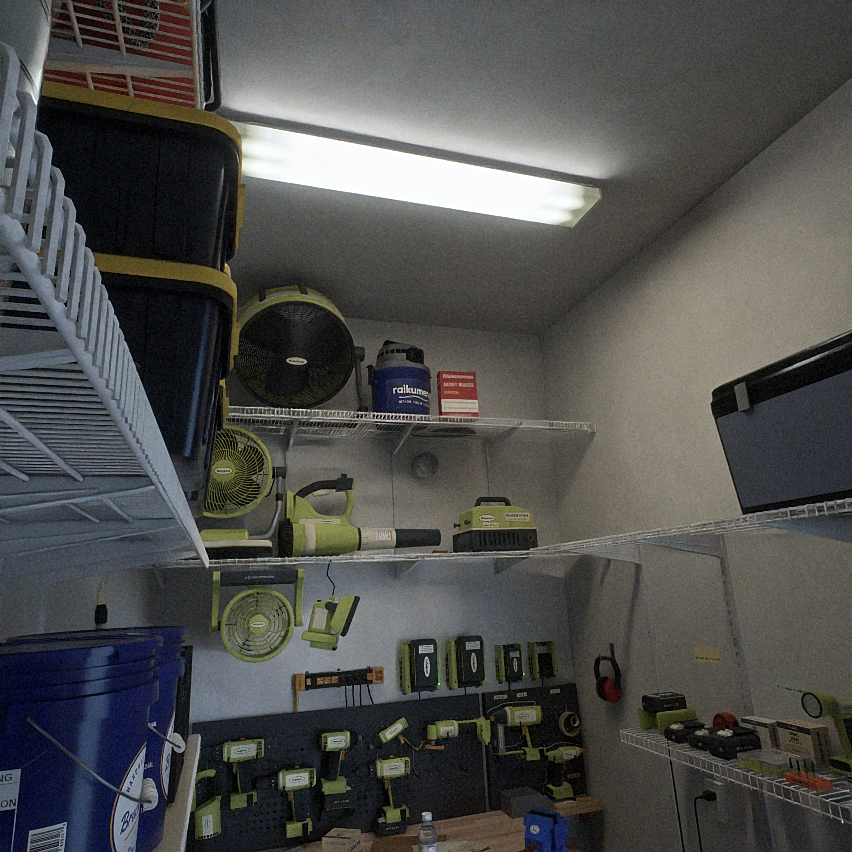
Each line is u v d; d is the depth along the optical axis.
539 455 3.116
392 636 2.655
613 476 2.627
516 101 1.694
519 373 3.206
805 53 1.580
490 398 3.113
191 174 0.679
